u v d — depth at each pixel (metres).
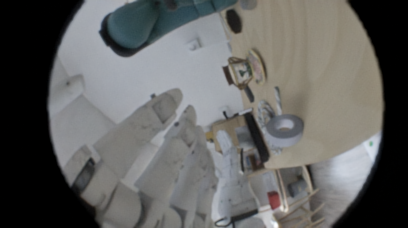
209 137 1.028
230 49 0.443
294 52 0.091
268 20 0.102
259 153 0.422
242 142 0.543
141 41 0.170
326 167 0.411
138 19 0.107
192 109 0.076
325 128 0.067
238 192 0.163
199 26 0.397
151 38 0.224
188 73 0.613
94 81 0.369
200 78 0.660
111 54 0.324
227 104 0.919
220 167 1.600
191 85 0.692
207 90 0.753
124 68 0.444
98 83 0.406
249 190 0.170
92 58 0.236
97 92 0.455
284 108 0.181
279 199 0.645
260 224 0.078
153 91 0.658
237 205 0.137
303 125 0.111
